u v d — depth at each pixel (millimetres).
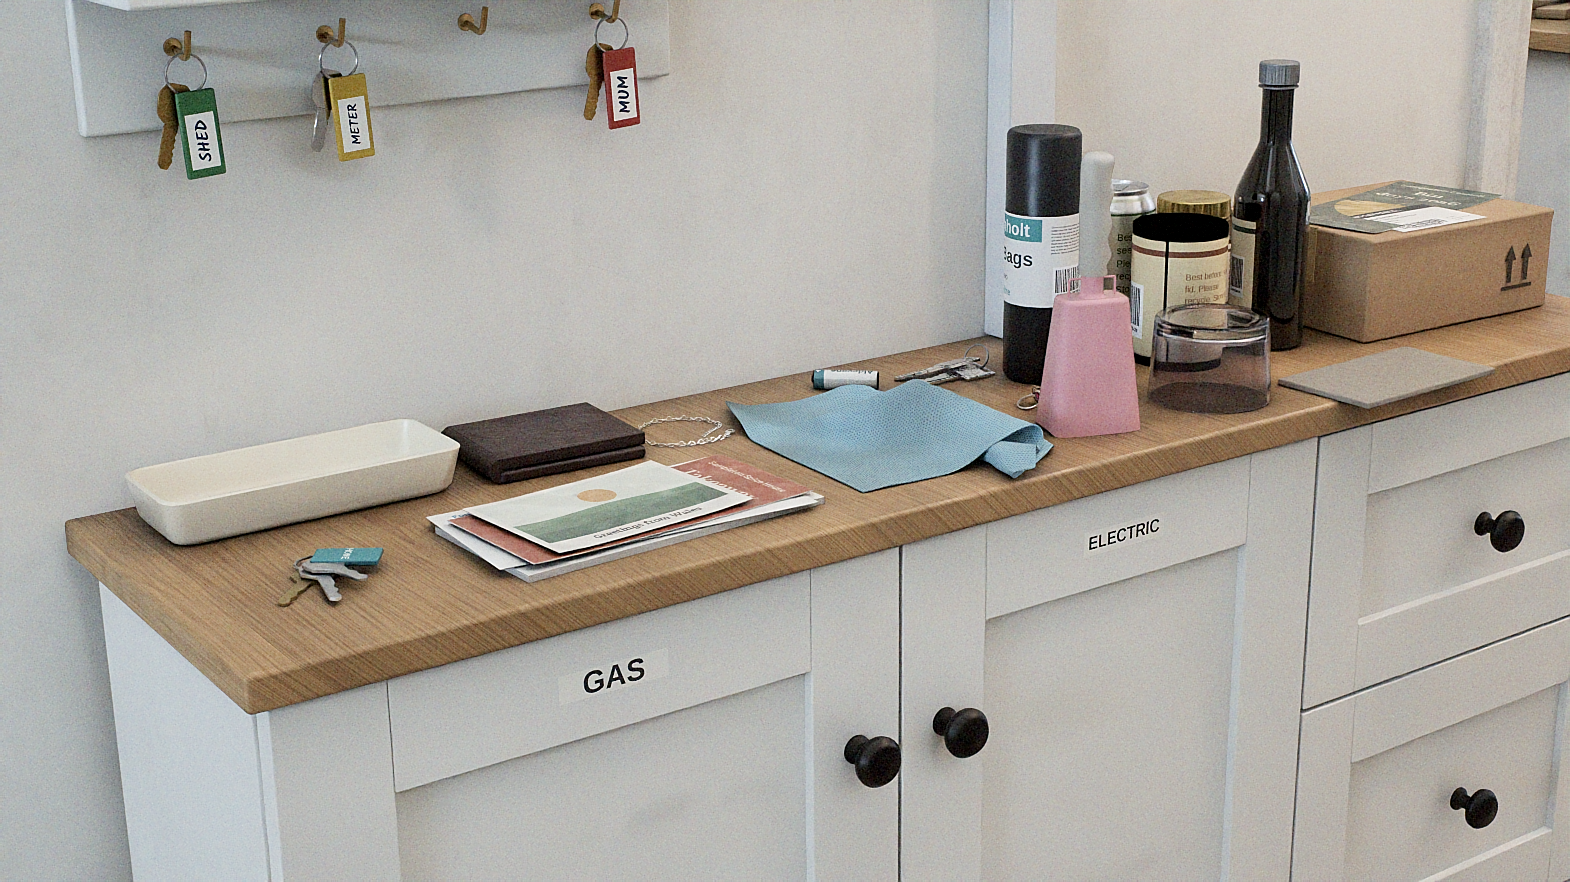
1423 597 1727
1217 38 1855
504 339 1525
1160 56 1822
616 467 1457
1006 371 1651
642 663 1287
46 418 1351
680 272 1597
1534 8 3617
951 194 1727
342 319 1450
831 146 1648
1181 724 1595
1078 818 1555
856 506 1374
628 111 1494
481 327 1512
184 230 1373
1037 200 1592
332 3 1380
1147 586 1538
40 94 1302
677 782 1335
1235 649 1606
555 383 1558
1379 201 1854
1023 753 1506
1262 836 1669
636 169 1554
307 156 1409
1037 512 1446
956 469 1434
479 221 1492
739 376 1650
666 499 1362
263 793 1184
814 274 1668
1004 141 1716
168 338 1384
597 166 1535
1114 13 1780
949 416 1480
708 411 1580
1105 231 1483
